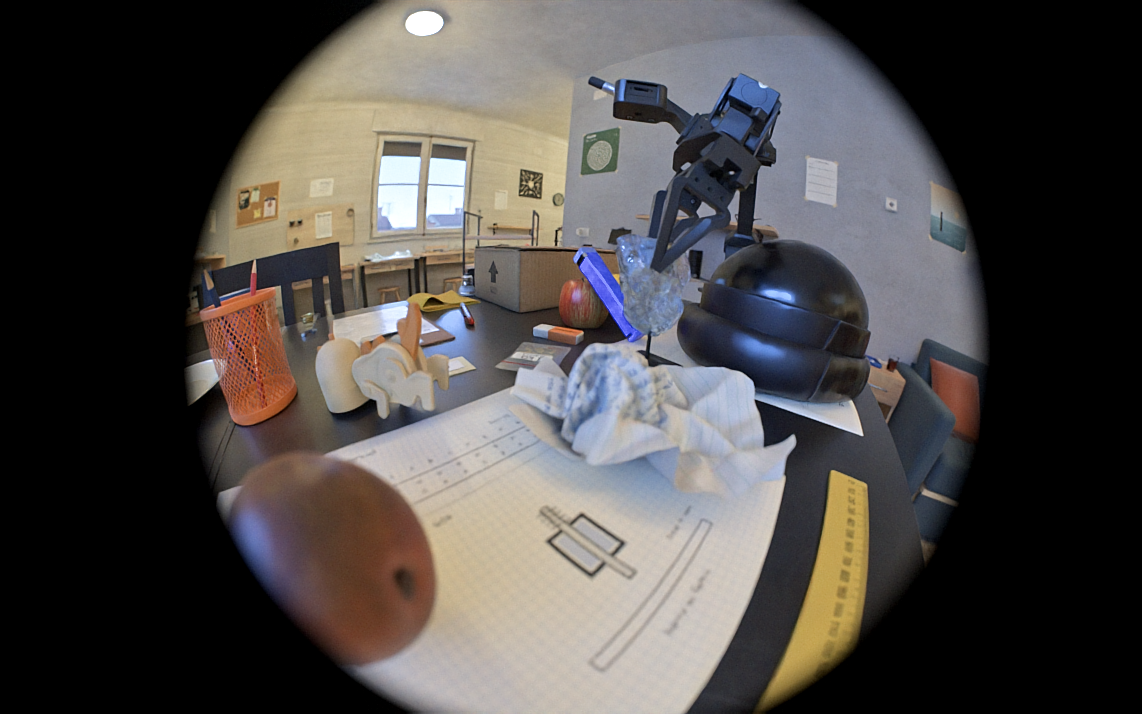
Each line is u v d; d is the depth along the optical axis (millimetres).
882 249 957
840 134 900
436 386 217
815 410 206
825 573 67
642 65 1608
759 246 257
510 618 66
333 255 457
